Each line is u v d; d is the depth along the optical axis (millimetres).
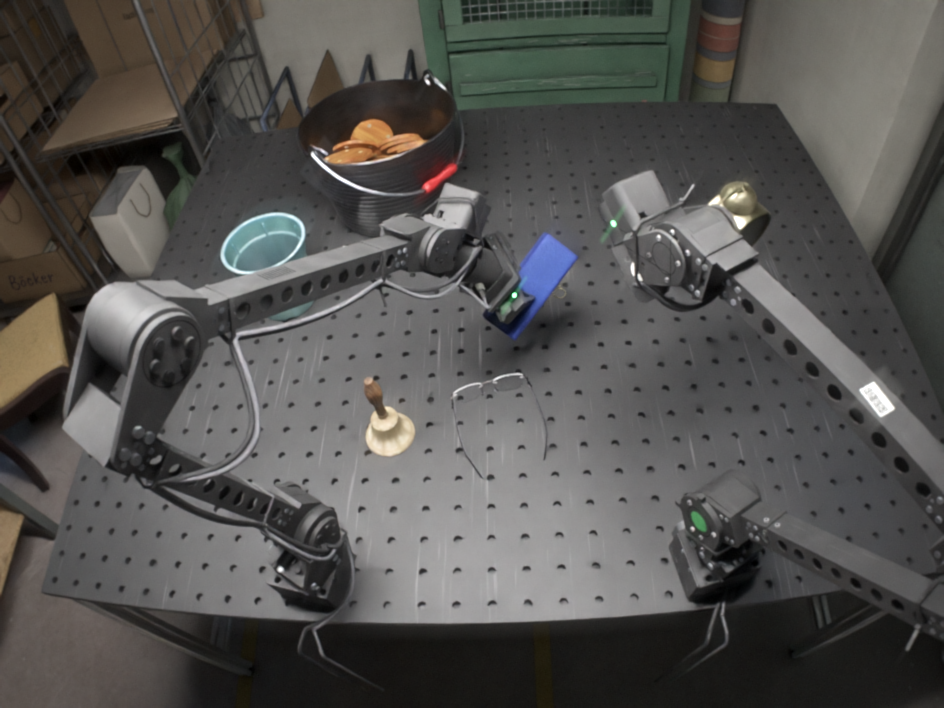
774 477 896
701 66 2259
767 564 816
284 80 2479
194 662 1578
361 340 1133
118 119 1796
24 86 1898
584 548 863
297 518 718
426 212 1266
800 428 942
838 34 1494
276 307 550
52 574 882
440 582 851
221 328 496
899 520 823
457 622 813
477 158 1447
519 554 867
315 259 607
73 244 2147
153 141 2333
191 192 1488
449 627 1613
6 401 1658
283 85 2499
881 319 1059
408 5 2233
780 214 1254
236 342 507
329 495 948
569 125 1507
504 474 946
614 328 1100
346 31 2312
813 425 942
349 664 1565
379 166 1103
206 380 1108
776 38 1903
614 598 814
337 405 1050
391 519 916
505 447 975
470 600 831
